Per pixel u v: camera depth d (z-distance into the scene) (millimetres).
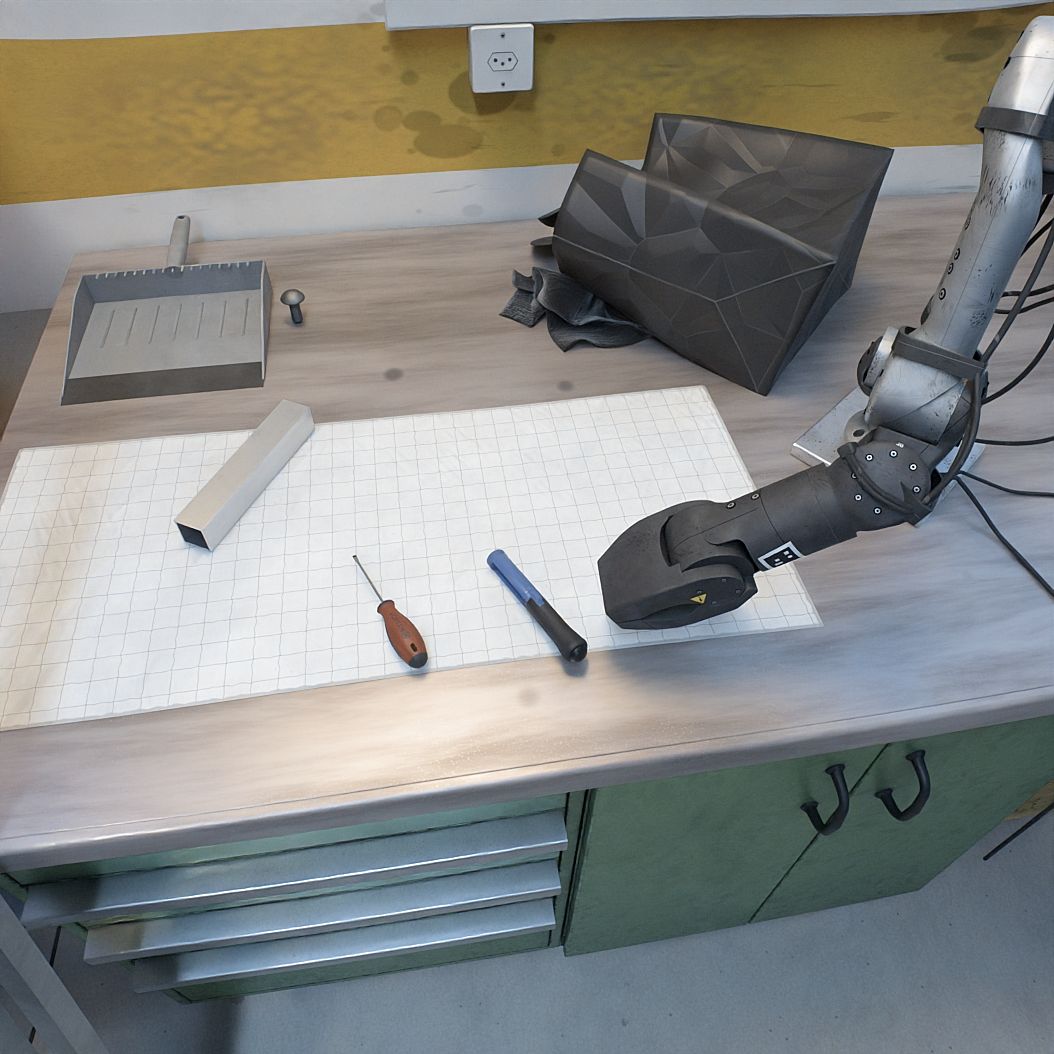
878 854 1139
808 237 921
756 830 966
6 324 1241
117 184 1157
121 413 972
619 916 1156
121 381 1004
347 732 702
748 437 957
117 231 1209
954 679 743
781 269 890
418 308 1124
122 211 1188
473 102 1154
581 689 732
